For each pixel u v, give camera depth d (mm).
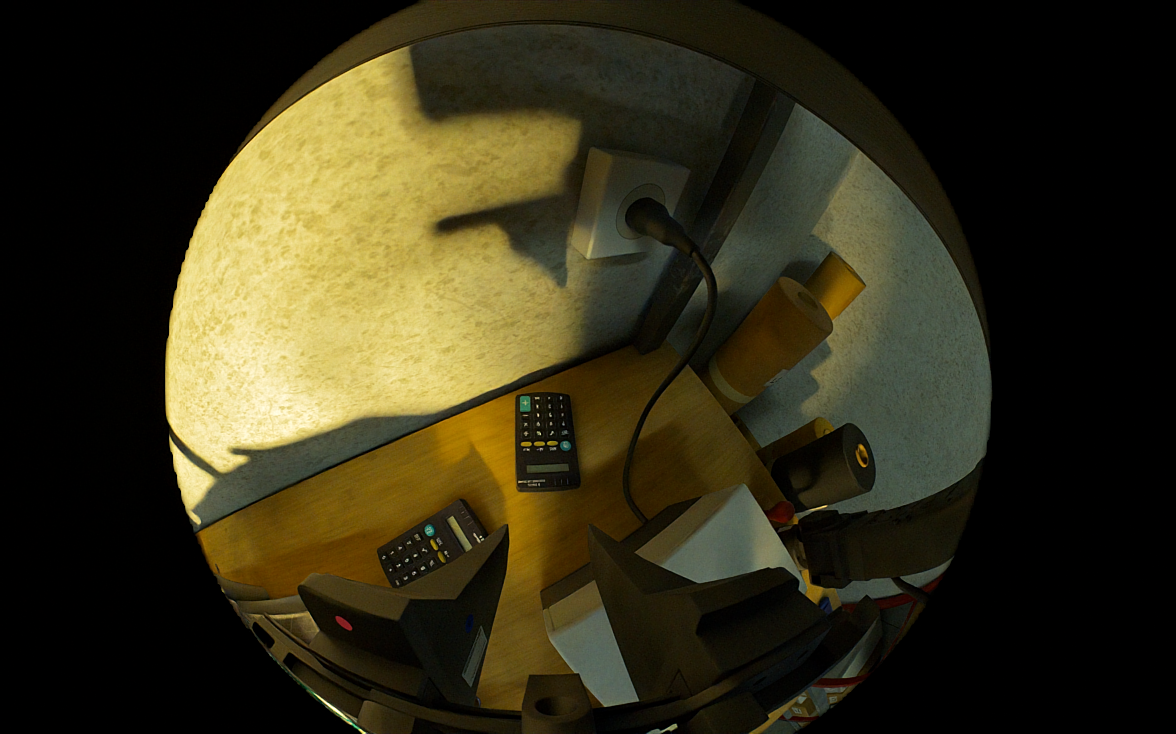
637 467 299
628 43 75
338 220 93
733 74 102
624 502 274
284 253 81
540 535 242
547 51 71
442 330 208
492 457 276
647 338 365
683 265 264
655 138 149
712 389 442
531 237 182
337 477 220
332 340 145
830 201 385
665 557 134
